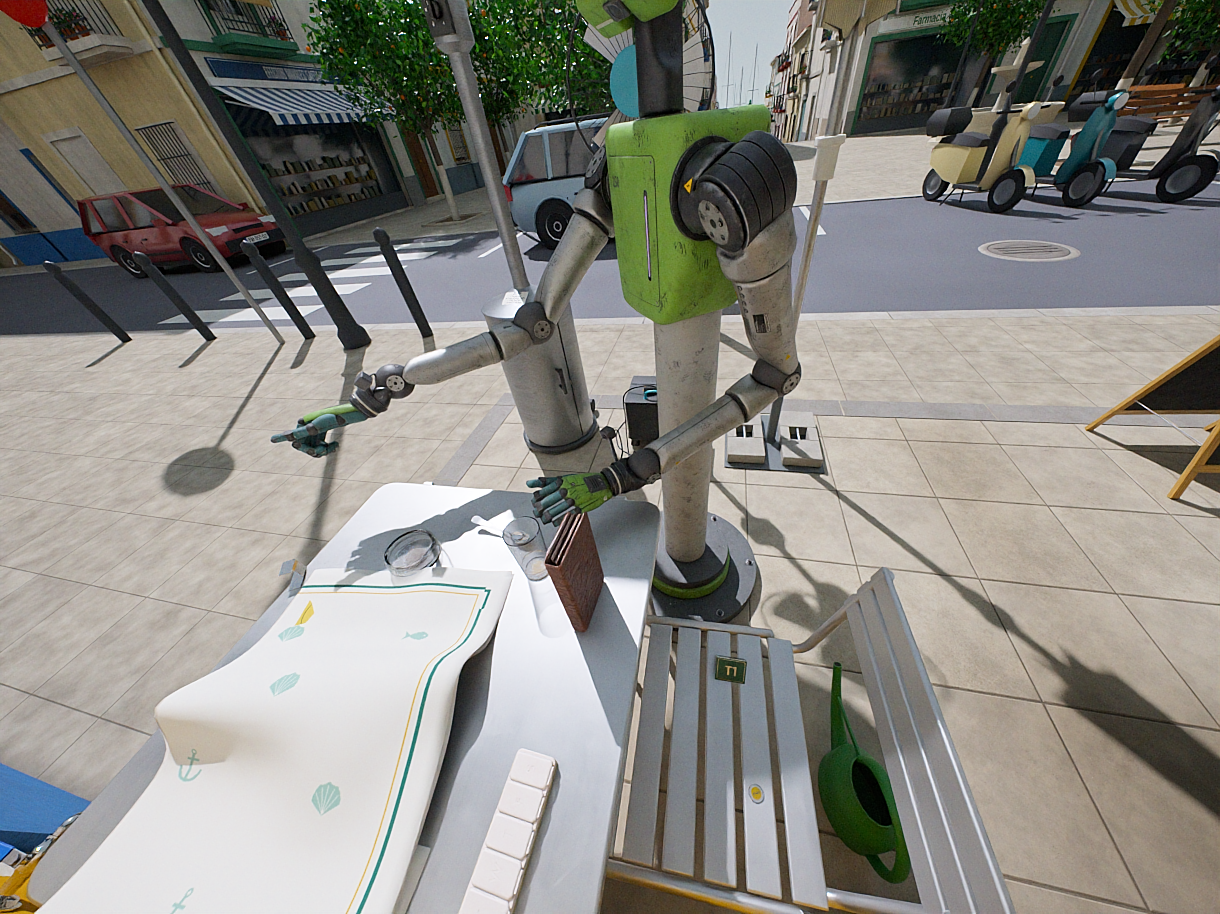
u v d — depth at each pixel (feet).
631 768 3.435
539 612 2.061
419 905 1.297
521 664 1.866
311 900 1.295
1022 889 2.681
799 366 2.390
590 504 2.222
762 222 1.561
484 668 1.870
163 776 1.644
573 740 1.609
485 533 2.520
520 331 2.767
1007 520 4.925
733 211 1.506
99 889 1.374
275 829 1.446
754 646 2.713
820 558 4.805
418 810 1.417
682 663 2.680
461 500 2.781
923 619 4.125
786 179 1.486
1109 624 3.888
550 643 1.928
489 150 4.486
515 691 1.777
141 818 1.545
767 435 6.457
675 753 2.303
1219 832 2.770
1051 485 5.263
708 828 2.043
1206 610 3.884
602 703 1.702
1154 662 3.601
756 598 4.504
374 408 2.487
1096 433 5.906
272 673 1.740
